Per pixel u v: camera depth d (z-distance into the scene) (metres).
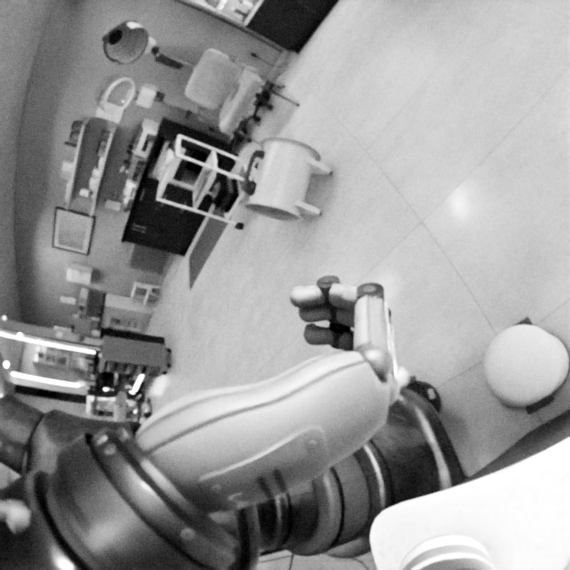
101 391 4.337
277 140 1.636
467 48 1.104
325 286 0.147
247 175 1.649
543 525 0.149
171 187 3.286
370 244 1.429
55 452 0.323
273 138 1.639
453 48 1.173
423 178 1.242
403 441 0.694
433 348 1.057
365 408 0.095
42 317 5.048
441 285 1.086
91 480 0.056
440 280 1.093
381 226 1.394
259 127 2.975
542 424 0.626
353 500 0.554
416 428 0.768
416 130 1.314
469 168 1.062
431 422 0.762
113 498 0.054
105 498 0.054
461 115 1.116
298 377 0.093
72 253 4.159
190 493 0.074
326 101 2.025
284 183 1.629
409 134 1.347
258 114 3.106
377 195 1.452
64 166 3.009
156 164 3.055
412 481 0.612
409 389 0.894
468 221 1.038
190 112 2.848
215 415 0.080
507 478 0.195
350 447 0.099
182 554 0.055
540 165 0.823
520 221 0.871
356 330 0.117
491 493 0.201
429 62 1.295
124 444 0.072
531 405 0.547
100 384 4.105
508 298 0.867
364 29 1.824
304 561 1.239
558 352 0.529
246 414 0.082
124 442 0.073
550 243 0.776
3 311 3.594
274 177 1.628
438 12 1.264
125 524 0.051
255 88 2.169
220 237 3.133
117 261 4.532
